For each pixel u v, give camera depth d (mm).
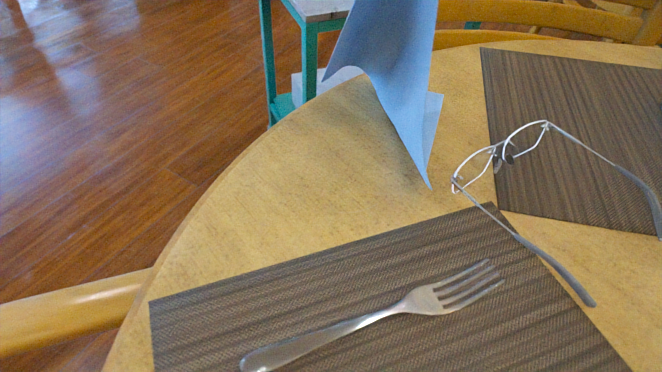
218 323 294
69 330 356
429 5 341
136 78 1752
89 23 2061
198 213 362
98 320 364
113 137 1496
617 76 538
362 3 371
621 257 347
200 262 329
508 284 324
